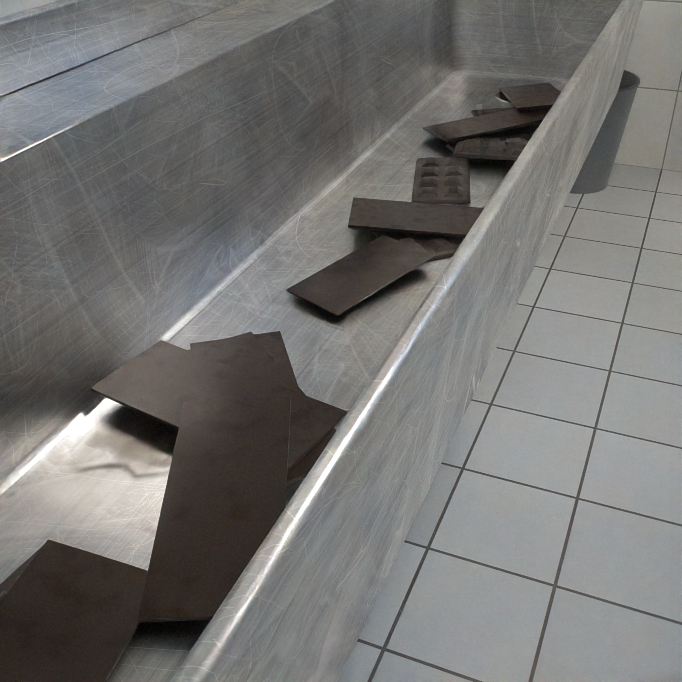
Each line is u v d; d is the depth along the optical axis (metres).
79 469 0.536
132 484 0.525
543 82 1.263
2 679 0.394
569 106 0.587
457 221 0.822
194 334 0.674
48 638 0.414
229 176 0.735
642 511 1.355
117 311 0.613
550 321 1.855
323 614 0.323
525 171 0.471
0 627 0.416
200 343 0.652
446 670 1.112
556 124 0.546
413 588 1.229
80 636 0.416
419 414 0.398
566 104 0.571
